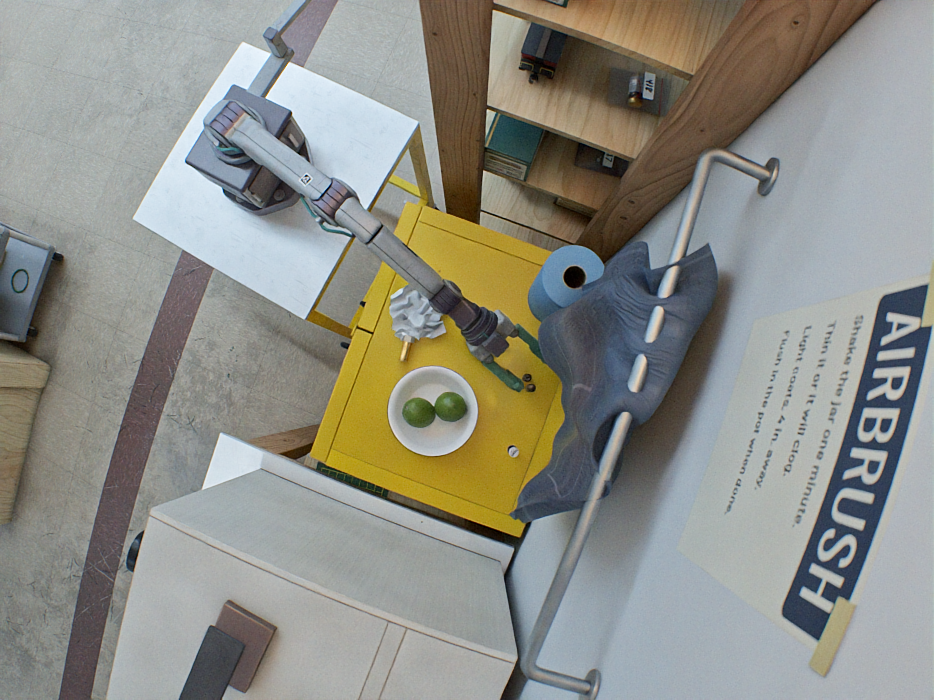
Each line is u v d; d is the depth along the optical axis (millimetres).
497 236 1403
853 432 340
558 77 1114
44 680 2147
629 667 529
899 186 366
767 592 364
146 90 2372
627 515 731
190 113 2362
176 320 2289
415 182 2335
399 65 2378
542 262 1398
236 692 823
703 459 570
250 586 839
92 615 2181
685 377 714
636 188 1128
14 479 2186
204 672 709
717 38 778
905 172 361
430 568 1122
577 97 1111
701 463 571
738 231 697
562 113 1108
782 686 301
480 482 1357
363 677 828
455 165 1377
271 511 1091
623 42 776
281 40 1265
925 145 340
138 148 2349
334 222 1048
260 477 1292
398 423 1336
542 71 1083
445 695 826
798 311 474
